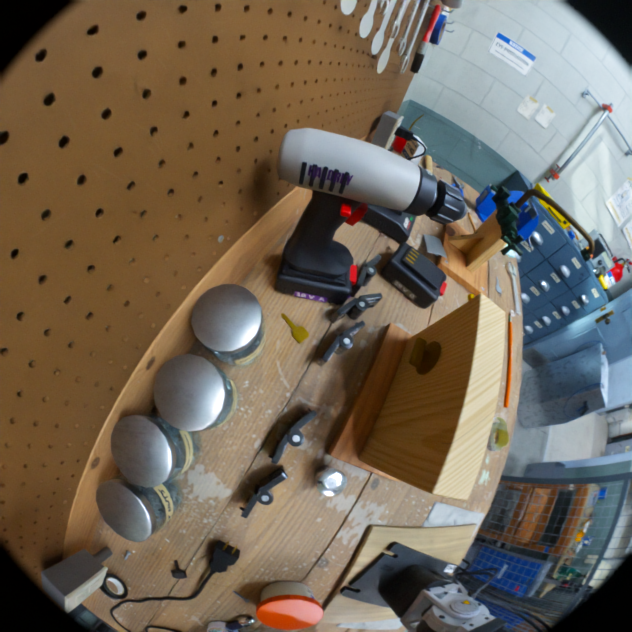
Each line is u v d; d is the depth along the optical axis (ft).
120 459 0.439
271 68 0.377
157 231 0.448
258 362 1.007
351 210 0.718
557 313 2.942
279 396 0.963
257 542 0.640
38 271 0.180
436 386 0.665
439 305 1.356
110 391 0.485
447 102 2.353
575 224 0.730
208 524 0.633
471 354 0.574
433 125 2.846
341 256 1.011
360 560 0.628
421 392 0.732
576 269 2.140
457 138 2.807
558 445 4.105
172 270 0.582
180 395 0.585
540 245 2.403
